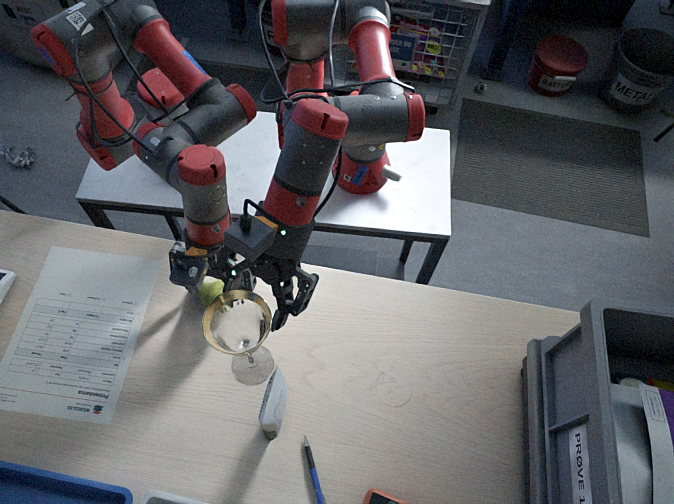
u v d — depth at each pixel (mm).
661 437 624
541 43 2354
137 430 812
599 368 614
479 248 2032
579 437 652
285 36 760
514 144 2281
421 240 1100
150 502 731
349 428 826
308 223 635
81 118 895
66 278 930
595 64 2558
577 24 2698
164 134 725
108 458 791
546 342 785
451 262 1998
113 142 909
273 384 676
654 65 2389
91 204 1100
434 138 1192
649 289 1974
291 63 823
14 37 2237
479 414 844
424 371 874
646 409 649
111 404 829
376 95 663
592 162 2252
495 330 914
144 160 737
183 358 870
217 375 858
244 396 844
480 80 2473
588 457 623
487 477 798
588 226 2100
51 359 860
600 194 2171
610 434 578
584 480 624
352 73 2254
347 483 787
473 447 819
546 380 757
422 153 1170
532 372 788
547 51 2334
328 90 677
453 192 2151
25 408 821
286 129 605
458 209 2116
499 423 838
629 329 698
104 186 1096
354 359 880
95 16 710
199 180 669
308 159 577
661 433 628
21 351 864
